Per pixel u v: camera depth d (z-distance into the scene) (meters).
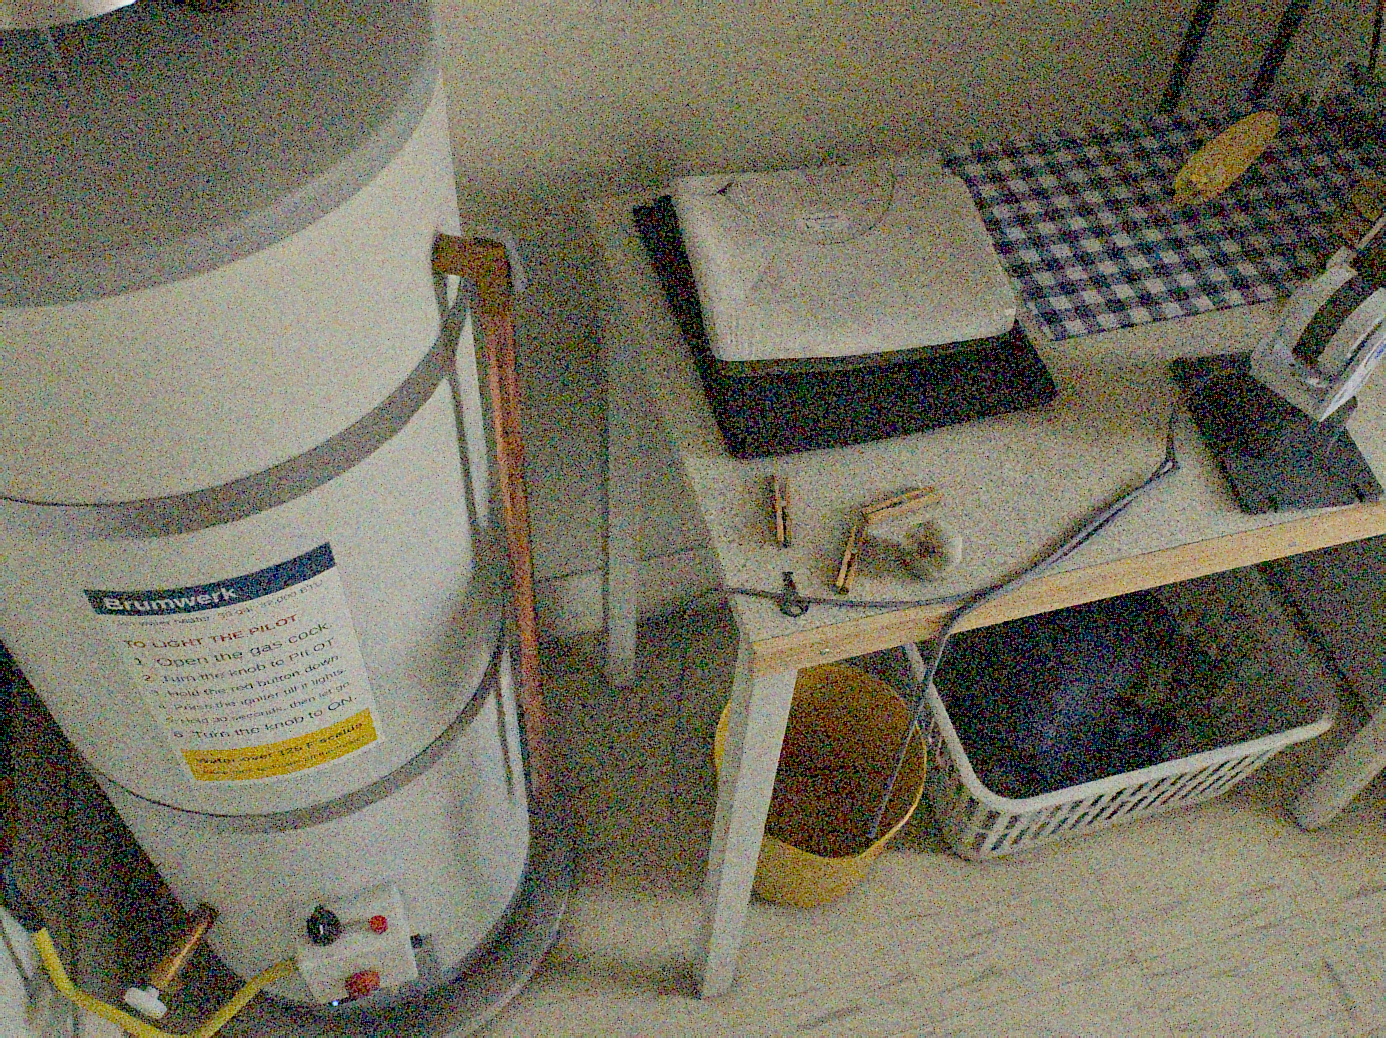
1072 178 1.420
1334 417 1.148
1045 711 1.809
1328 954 1.863
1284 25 1.477
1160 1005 1.809
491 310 0.942
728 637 2.126
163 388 0.795
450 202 0.943
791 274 1.209
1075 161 1.437
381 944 1.385
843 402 1.198
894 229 1.256
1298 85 1.630
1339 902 1.909
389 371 0.915
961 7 1.399
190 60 0.811
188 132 0.770
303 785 1.205
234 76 0.804
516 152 1.382
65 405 0.787
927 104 1.488
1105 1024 1.791
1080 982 1.823
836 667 1.806
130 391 0.788
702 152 1.452
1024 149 1.446
